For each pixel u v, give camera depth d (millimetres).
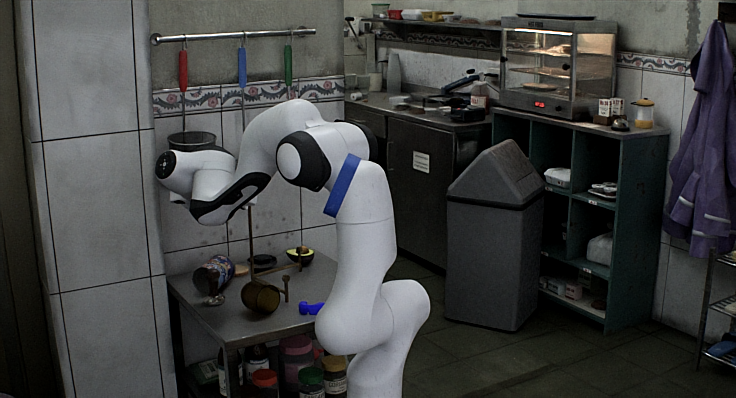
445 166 4061
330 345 1404
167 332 2107
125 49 1872
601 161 3634
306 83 2345
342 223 1428
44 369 2122
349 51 5345
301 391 2030
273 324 1900
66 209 1884
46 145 1822
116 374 2052
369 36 5400
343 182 1405
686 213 3172
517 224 3401
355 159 1430
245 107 2259
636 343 3416
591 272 3528
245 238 2359
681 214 3183
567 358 3295
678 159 3289
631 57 3553
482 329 3606
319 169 1408
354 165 1413
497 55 4394
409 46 5140
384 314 1438
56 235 1884
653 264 3569
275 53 2272
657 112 3474
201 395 2139
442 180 4102
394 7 5223
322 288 2133
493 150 3438
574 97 3520
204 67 2167
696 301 3420
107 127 1894
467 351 3384
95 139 1884
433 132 4110
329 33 2349
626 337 3481
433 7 4846
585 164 3578
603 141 3610
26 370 2093
